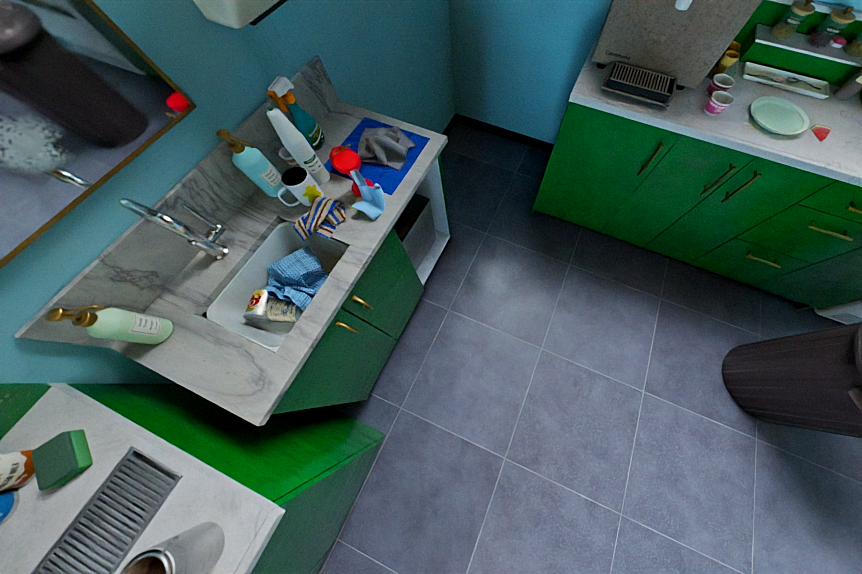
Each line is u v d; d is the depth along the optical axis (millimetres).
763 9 1111
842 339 1058
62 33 488
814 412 1128
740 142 992
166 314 755
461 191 1972
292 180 862
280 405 745
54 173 535
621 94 1079
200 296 777
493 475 1331
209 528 536
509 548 1228
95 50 526
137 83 590
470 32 1623
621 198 1445
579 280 1728
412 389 1469
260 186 857
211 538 524
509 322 1617
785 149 983
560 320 1628
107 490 574
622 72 1077
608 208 1542
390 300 1176
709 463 1367
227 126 789
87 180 576
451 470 1335
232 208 869
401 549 1220
